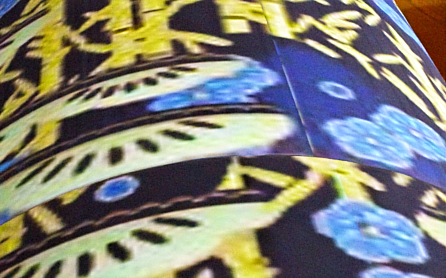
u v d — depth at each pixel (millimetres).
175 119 102
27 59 124
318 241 84
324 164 95
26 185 100
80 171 98
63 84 114
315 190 91
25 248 91
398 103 113
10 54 129
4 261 91
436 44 290
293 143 98
